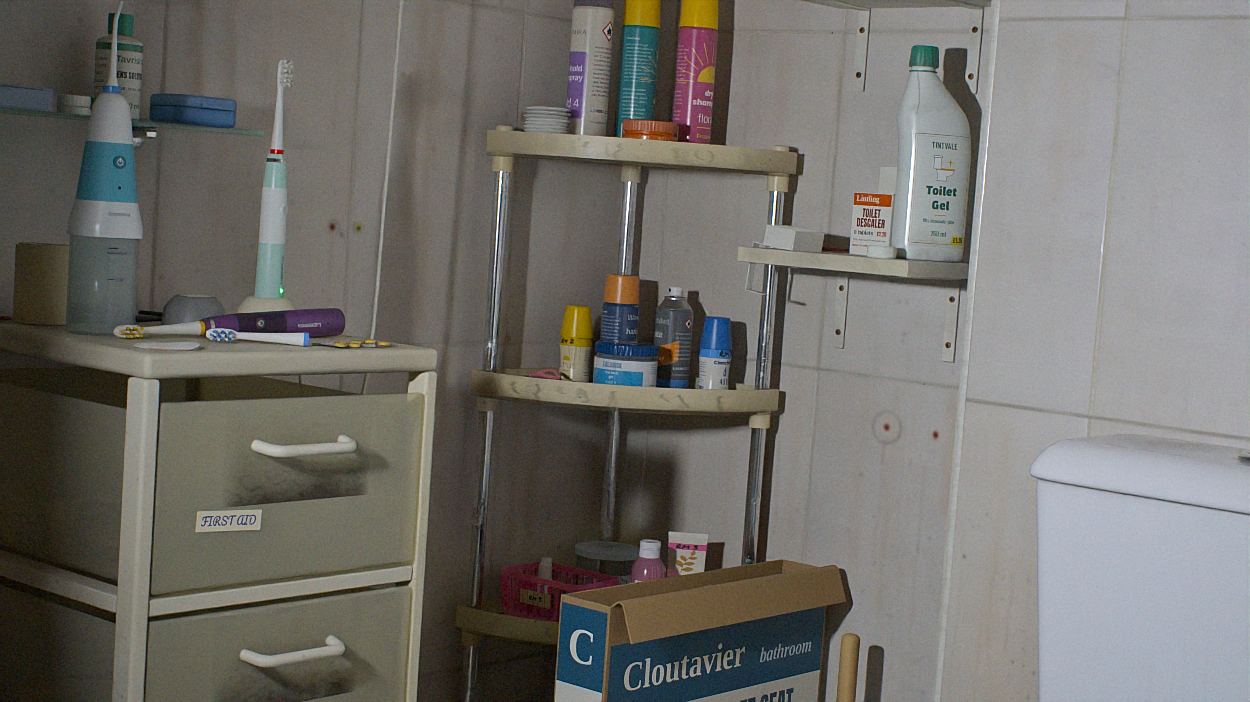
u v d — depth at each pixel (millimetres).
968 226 2289
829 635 2428
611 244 2626
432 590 2437
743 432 2513
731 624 2257
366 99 2268
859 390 2393
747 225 2504
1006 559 2125
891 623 2367
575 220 2566
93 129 1733
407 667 1870
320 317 1870
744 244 2507
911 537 2346
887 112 2360
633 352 2397
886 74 2361
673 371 2482
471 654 2437
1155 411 2008
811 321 2440
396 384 2353
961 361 2159
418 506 1858
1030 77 2098
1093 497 1836
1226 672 1758
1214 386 1965
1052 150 2082
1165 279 1999
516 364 2509
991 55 2128
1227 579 1753
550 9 2487
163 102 1966
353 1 2238
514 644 2563
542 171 2508
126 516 1624
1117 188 2033
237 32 2119
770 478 2485
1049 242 2086
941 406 2316
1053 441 2085
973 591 2153
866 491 2388
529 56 2467
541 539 2581
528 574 2512
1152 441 1920
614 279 2509
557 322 2560
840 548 2415
